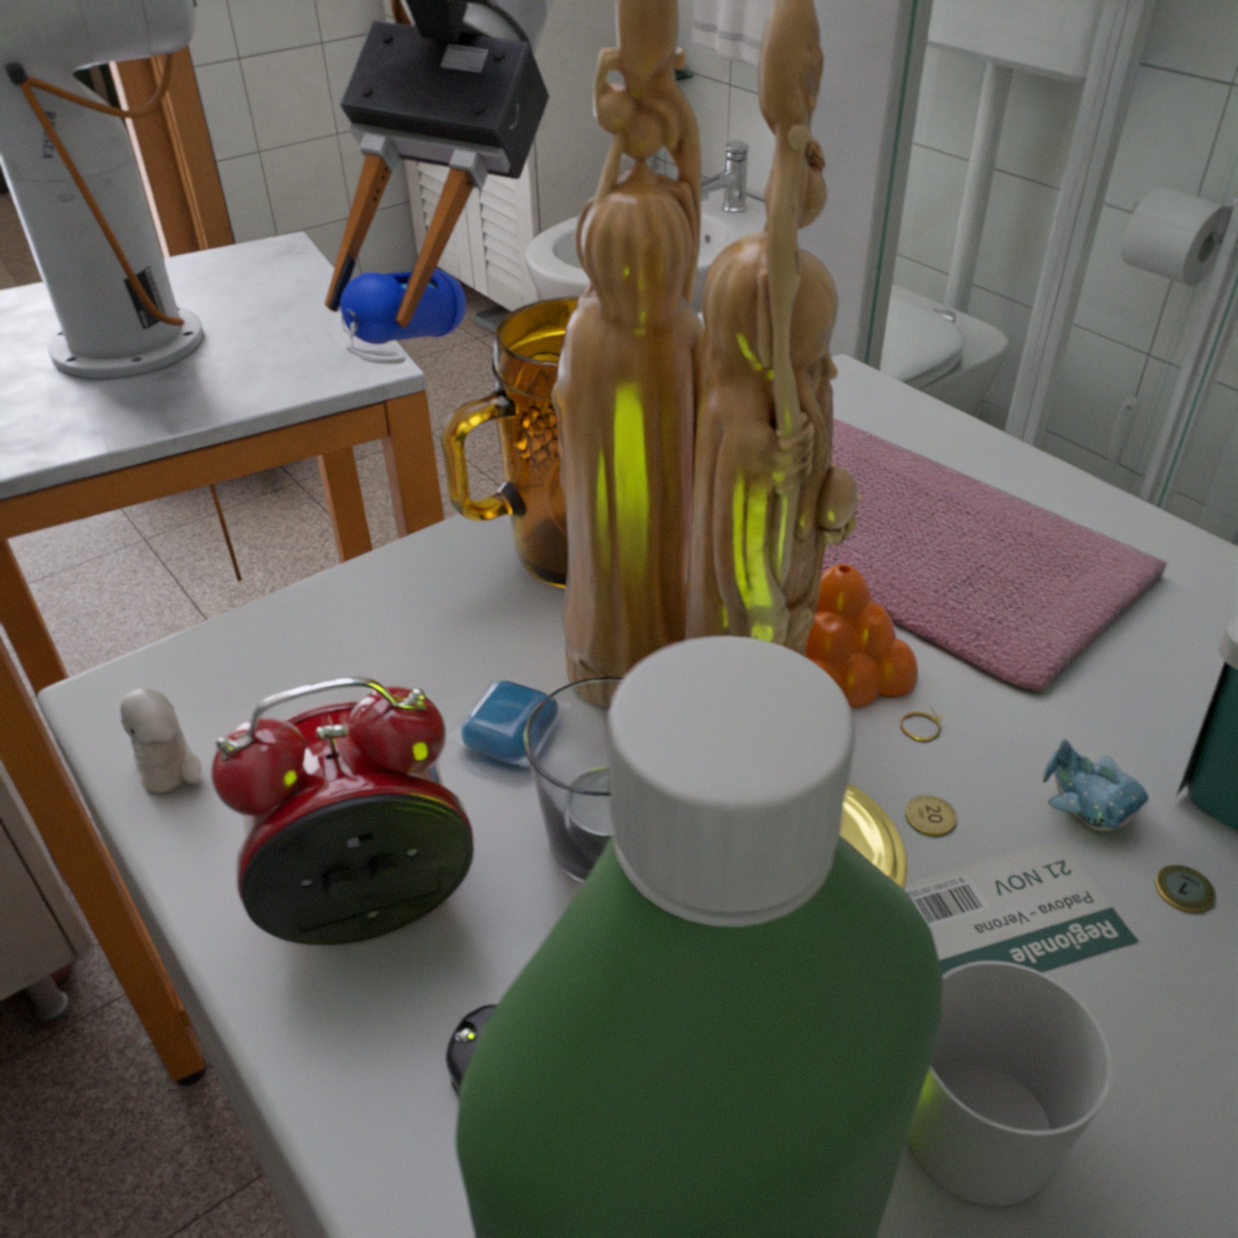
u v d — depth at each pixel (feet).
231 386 3.015
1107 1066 1.166
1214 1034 1.401
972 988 1.282
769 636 1.484
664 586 1.720
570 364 1.501
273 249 3.727
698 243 1.486
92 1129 4.179
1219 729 1.571
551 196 7.978
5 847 3.828
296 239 3.789
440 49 2.100
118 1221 3.929
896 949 0.735
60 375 3.079
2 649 2.972
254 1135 2.072
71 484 2.777
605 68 1.312
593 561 1.658
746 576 1.420
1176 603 2.038
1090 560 2.082
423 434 3.162
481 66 2.073
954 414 2.561
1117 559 2.081
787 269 1.173
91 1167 4.073
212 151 8.403
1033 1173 1.183
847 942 0.674
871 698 1.843
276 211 8.930
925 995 0.766
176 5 2.692
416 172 9.050
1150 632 1.979
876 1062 0.721
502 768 1.760
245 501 7.333
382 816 1.358
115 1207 3.965
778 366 1.238
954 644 1.932
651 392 1.498
